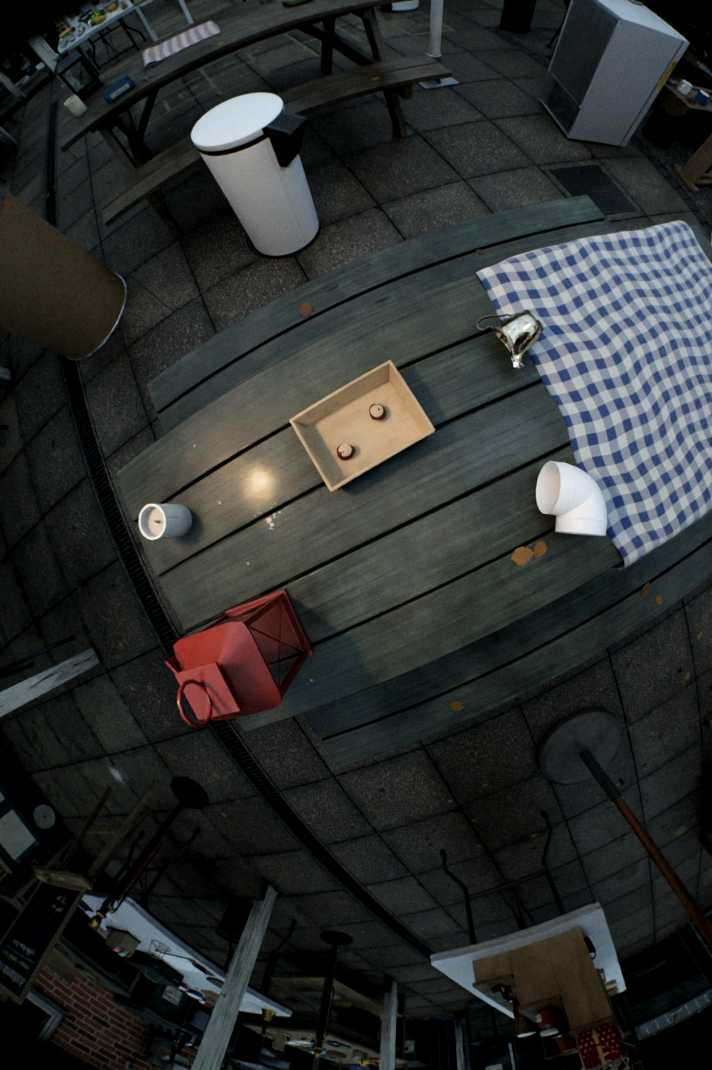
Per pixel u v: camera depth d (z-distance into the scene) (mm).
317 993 1496
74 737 1663
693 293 583
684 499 636
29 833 1422
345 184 1289
